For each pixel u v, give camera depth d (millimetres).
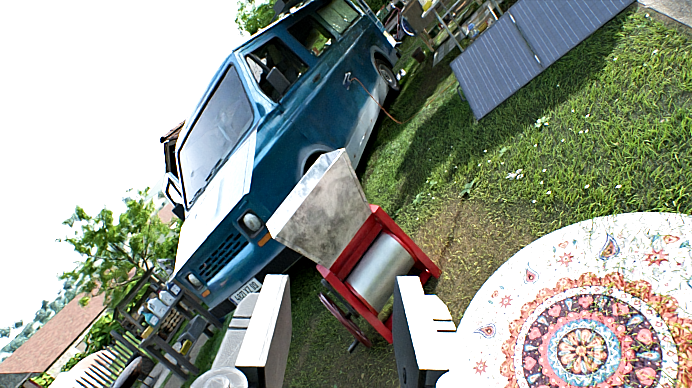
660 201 1170
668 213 1120
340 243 1777
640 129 1430
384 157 4095
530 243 1466
